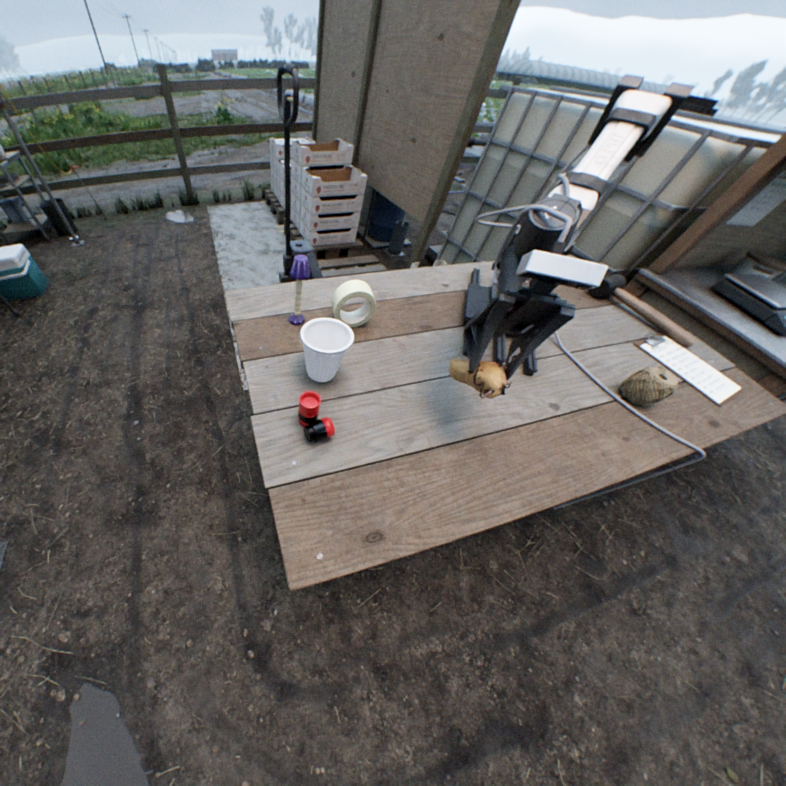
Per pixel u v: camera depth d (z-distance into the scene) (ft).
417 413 1.766
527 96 3.379
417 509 1.413
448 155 4.642
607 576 3.425
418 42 4.657
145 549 3.641
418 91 4.992
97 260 8.304
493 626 3.153
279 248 8.649
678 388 1.928
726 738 2.432
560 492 1.461
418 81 4.924
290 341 2.158
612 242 2.890
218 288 7.307
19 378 5.423
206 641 3.086
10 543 3.642
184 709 2.739
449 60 4.199
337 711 2.739
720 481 4.160
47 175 14.366
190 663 2.965
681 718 2.563
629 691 2.732
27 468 4.294
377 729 2.655
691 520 3.819
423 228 5.680
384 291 2.589
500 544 3.686
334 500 1.440
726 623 3.040
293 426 1.703
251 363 2.016
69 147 8.846
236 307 2.418
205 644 3.069
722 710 2.564
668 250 2.539
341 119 7.918
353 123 7.376
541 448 1.621
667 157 2.324
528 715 2.673
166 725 2.659
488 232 4.373
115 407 5.003
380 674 2.918
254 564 3.558
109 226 9.849
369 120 6.670
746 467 4.328
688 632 3.016
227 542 3.709
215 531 3.788
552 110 3.075
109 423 4.803
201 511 3.946
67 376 5.452
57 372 5.516
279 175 9.073
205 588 3.394
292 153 7.351
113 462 4.372
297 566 1.261
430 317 2.362
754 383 1.982
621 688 2.753
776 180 1.989
